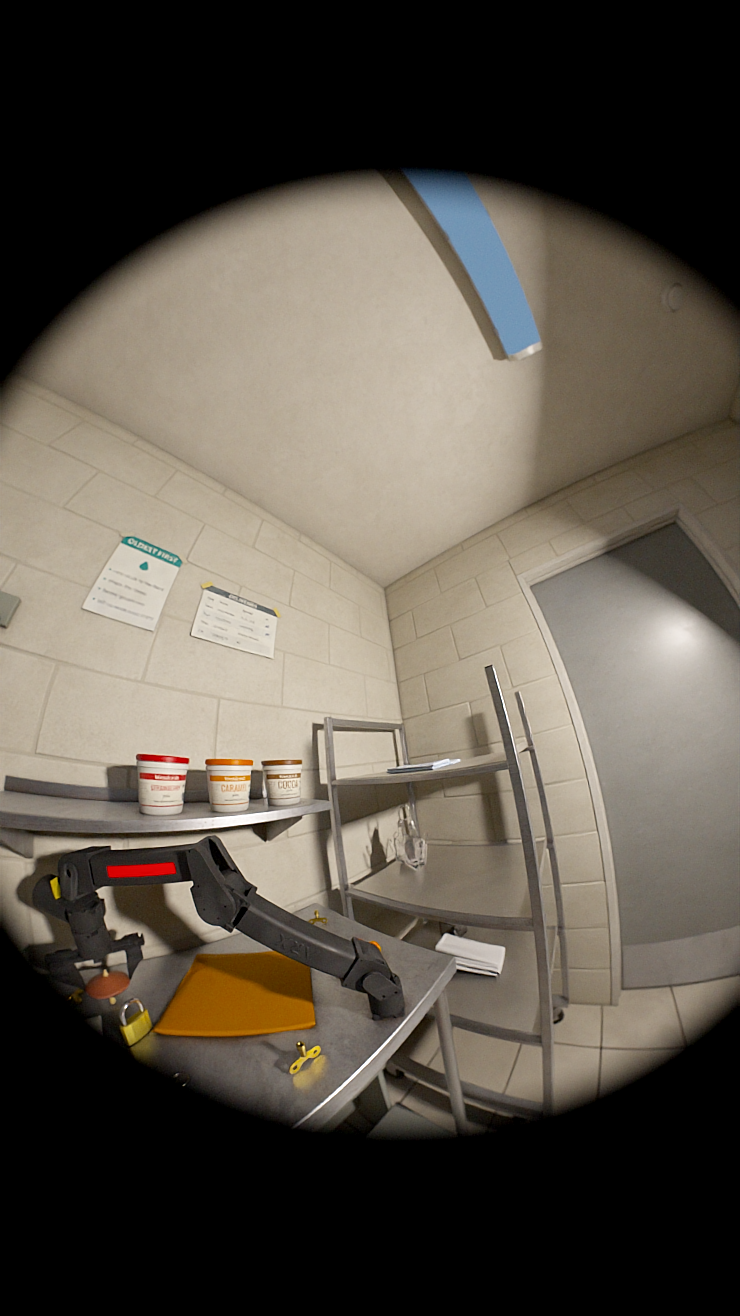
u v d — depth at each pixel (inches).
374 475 38.04
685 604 26.52
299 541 45.34
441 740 45.76
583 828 26.80
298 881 22.12
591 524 36.81
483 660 44.97
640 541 32.80
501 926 13.35
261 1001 6.77
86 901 4.57
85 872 5.08
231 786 15.33
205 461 27.86
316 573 46.50
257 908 8.68
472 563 52.03
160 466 22.70
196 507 27.45
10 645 7.27
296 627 37.99
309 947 8.27
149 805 10.49
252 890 9.79
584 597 38.40
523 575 43.78
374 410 27.62
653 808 23.27
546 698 36.21
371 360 20.91
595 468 36.46
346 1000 8.13
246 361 17.30
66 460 11.01
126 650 16.94
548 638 38.27
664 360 14.13
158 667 19.48
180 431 22.07
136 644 17.96
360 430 30.24
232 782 15.50
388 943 14.46
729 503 19.52
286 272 9.02
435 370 22.77
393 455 34.97
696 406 18.38
